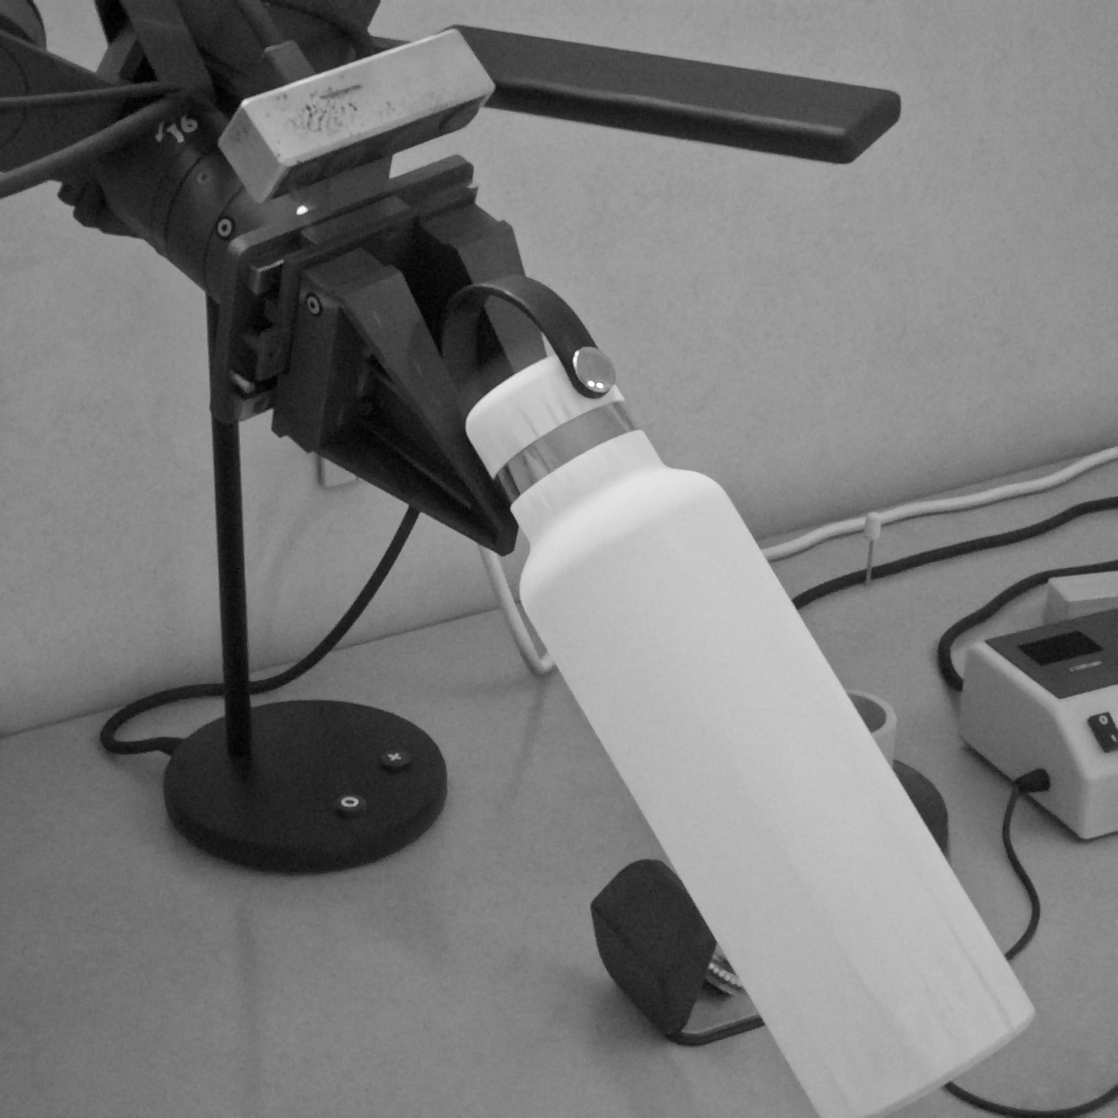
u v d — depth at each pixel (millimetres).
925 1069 777
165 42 876
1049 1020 1093
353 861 1176
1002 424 1545
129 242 1208
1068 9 1441
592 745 1279
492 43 1037
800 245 1412
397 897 1163
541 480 819
